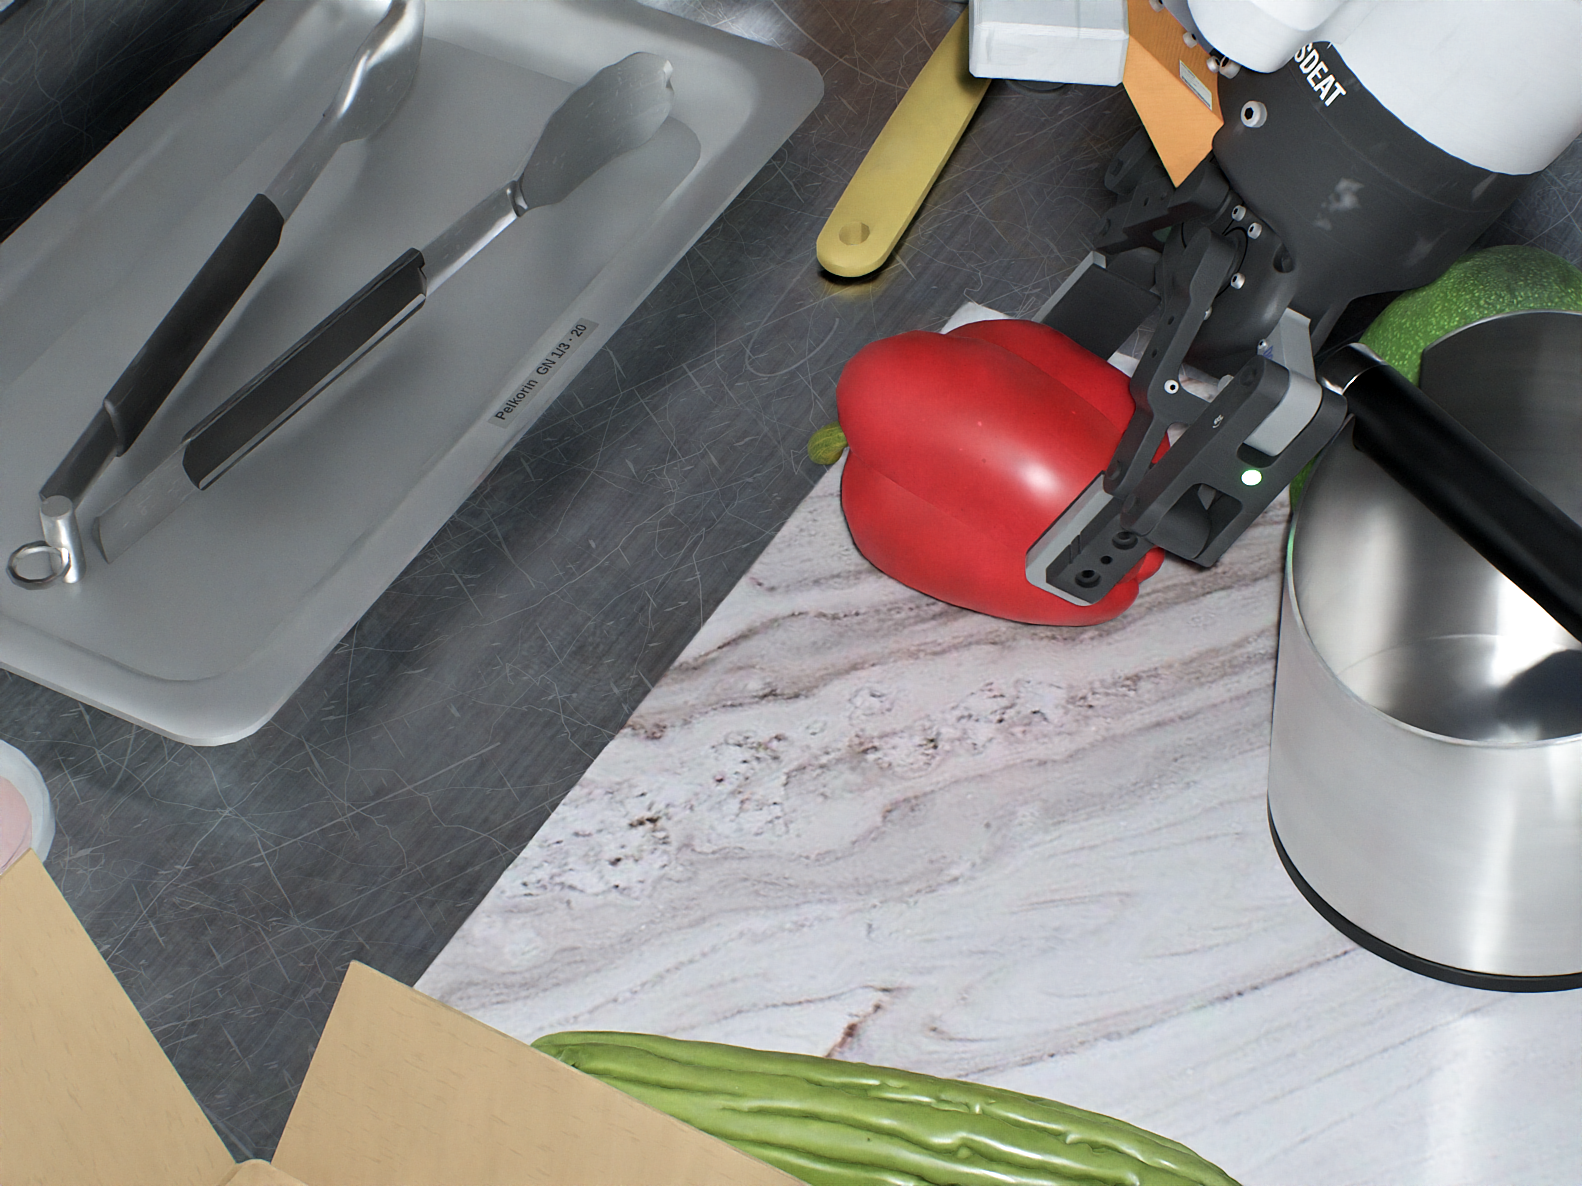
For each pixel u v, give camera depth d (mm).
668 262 1152
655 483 1114
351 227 1192
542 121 1227
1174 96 950
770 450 1123
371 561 1064
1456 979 974
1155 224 1023
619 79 1200
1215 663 1057
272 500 1107
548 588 1085
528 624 1075
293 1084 964
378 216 1196
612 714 1051
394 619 1077
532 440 1128
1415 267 958
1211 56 1040
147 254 1184
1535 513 946
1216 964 983
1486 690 1038
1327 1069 959
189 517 1103
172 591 1082
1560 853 937
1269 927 991
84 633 1071
